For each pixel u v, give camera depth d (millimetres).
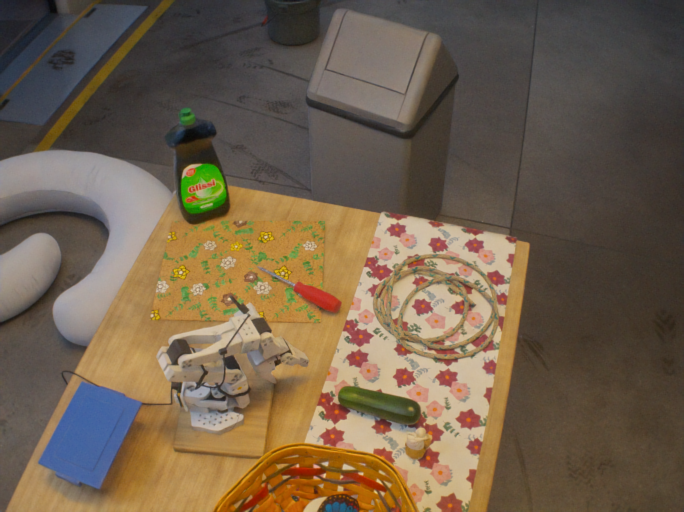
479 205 2732
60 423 1161
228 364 1153
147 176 2535
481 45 3476
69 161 2569
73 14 3808
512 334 1372
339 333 1379
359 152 2191
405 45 1997
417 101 2006
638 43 3558
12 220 2684
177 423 1252
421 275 1468
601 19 3710
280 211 1591
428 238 1531
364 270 1479
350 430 1244
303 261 1493
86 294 2170
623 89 3260
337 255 1507
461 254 1504
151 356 1346
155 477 1182
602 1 3858
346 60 2067
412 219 1568
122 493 1160
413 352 1342
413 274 1470
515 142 2977
